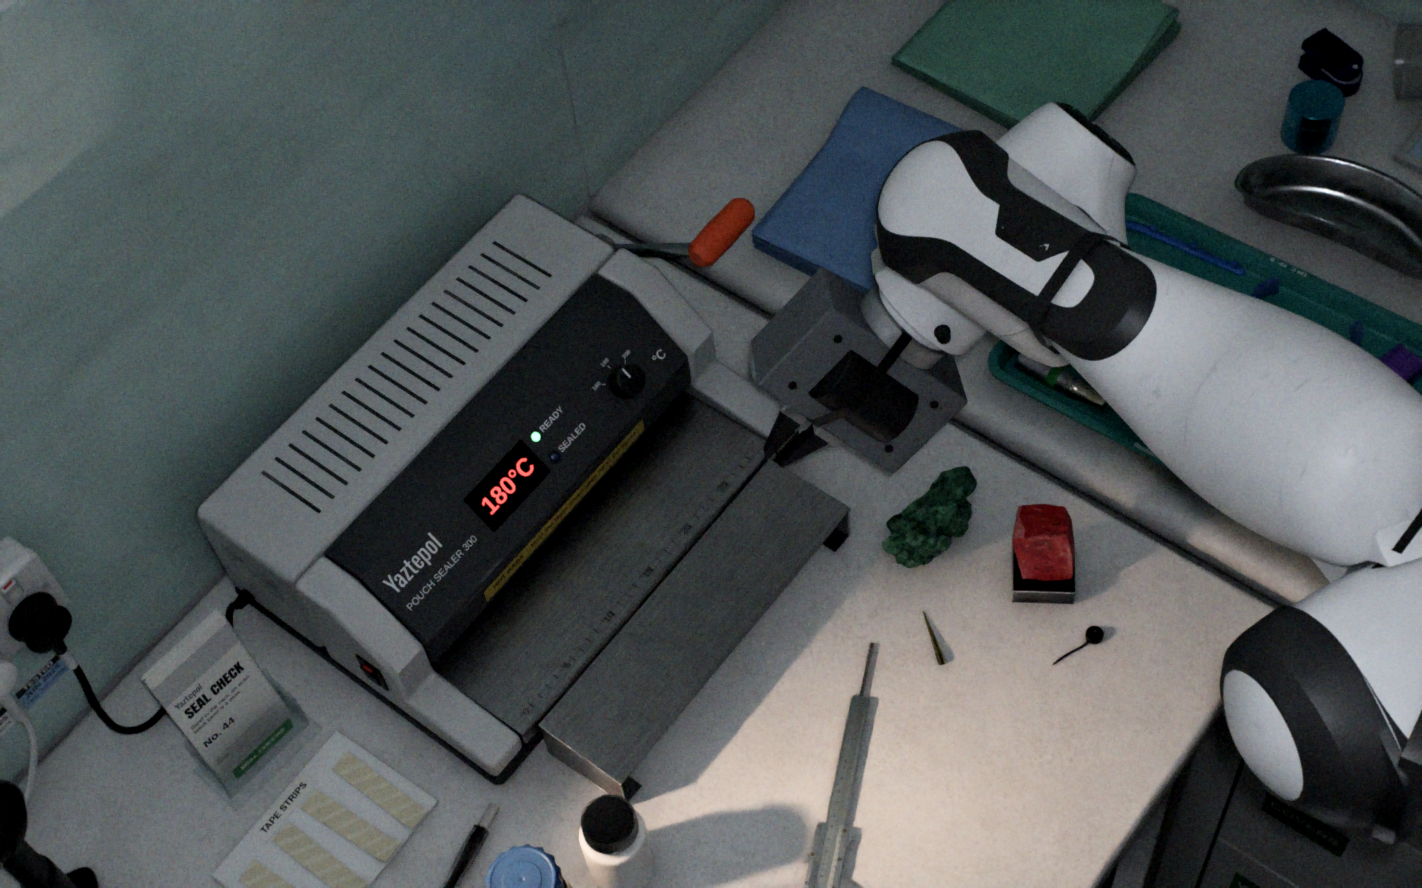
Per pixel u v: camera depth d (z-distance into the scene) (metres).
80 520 1.498
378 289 1.665
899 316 1.353
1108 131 1.863
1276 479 0.961
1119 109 1.877
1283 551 1.605
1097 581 1.605
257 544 1.517
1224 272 1.757
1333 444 0.939
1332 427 0.942
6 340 1.339
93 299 1.388
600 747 1.511
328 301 1.616
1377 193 1.773
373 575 1.498
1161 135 1.855
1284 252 1.768
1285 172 1.794
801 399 1.383
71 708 1.608
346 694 1.609
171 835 1.555
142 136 1.347
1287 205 1.795
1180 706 1.539
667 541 1.605
